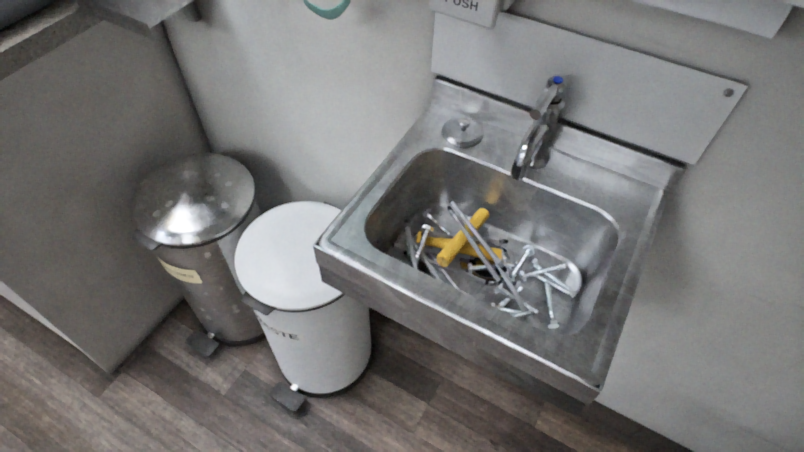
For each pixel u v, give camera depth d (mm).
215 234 1123
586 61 690
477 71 792
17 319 1571
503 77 776
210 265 1193
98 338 1366
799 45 559
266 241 1082
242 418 1401
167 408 1415
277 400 1388
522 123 805
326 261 705
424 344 1539
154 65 1166
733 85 617
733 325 900
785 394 956
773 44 571
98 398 1429
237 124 1281
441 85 835
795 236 721
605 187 760
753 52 587
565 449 1363
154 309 1519
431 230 798
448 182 852
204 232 1116
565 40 685
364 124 1029
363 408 1422
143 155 1245
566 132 775
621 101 705
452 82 830
